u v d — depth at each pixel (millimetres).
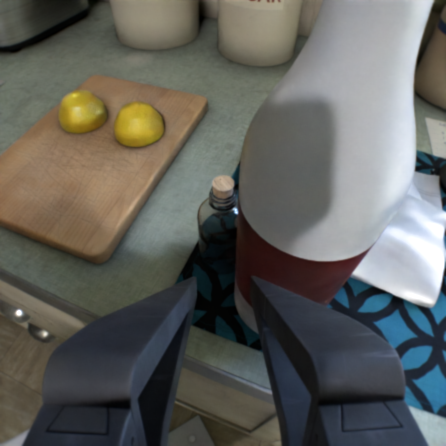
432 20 519
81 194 330
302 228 139
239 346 261
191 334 266
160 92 449
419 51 563
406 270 289
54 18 586
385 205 130
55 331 740
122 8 518
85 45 576
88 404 64
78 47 570
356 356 68
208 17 664
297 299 107
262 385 243
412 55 103
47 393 64
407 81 108
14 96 470
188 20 554
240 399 525
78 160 361
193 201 353
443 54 440
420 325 274
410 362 254
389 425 60
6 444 182
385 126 113
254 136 142
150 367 78
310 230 138
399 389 65
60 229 303
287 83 126
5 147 398
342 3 95
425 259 292
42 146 374
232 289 291
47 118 408
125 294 285
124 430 60
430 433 222
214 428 978
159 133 382
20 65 529
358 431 60
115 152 371
